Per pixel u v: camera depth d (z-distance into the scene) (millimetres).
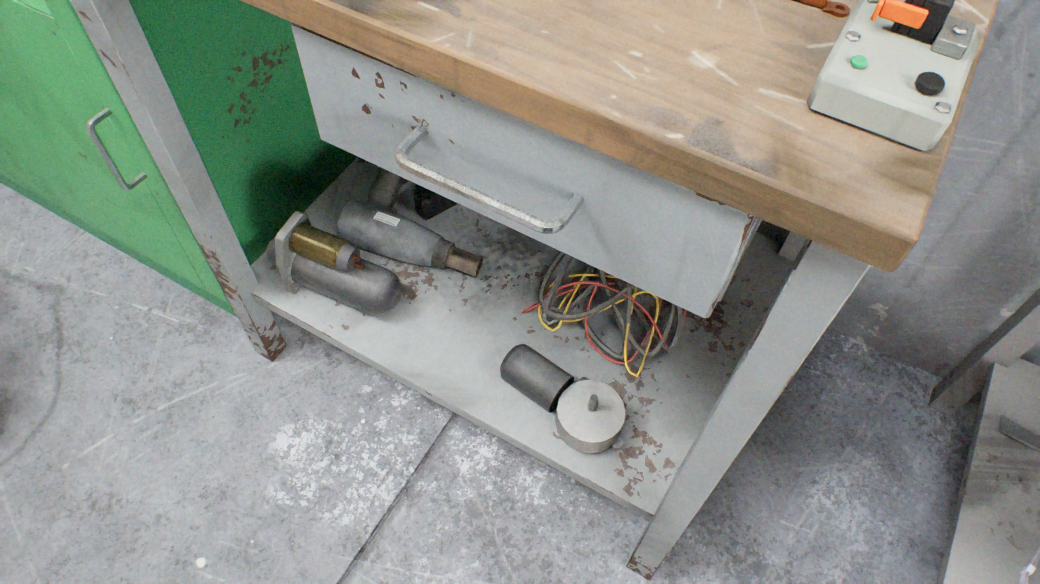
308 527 1188
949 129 471
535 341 1162
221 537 1176
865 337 1395
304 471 1240
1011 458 1092
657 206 519
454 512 1207
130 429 1275
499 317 1186
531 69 494
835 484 1250
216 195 1029
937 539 1201
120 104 934
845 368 1377
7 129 1236
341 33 547
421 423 1294
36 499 1203
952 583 989
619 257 583
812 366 1378
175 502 1205
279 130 1215
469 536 1186
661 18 529
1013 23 885
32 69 998
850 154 456
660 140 463
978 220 1098
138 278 1453
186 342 1374
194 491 1216
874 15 464
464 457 1261
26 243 1495
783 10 538
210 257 1115
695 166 463
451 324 1176
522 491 1230
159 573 1143
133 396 1310
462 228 1288
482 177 599
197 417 1290
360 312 1185
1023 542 1022
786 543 1192
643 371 1137
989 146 1008
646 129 465
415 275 1229
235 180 1173
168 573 1143
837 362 1384
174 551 1162
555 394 1043
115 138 1023
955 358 1317
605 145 490
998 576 996
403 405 1313
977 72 947
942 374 1362
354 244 1229
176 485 1221
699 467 795
